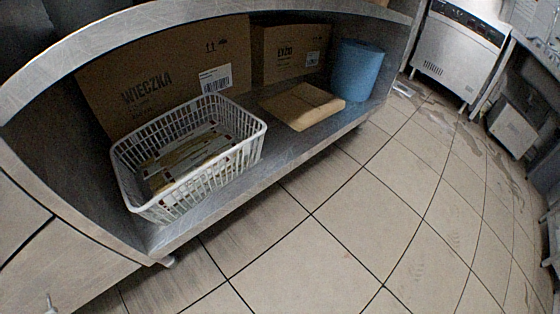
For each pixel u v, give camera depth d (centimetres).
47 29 15.0
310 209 59.2
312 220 57.0
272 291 45.2
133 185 36.0
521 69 45.5
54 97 17.9
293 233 54.6
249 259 50.1
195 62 44.1
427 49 100.9
